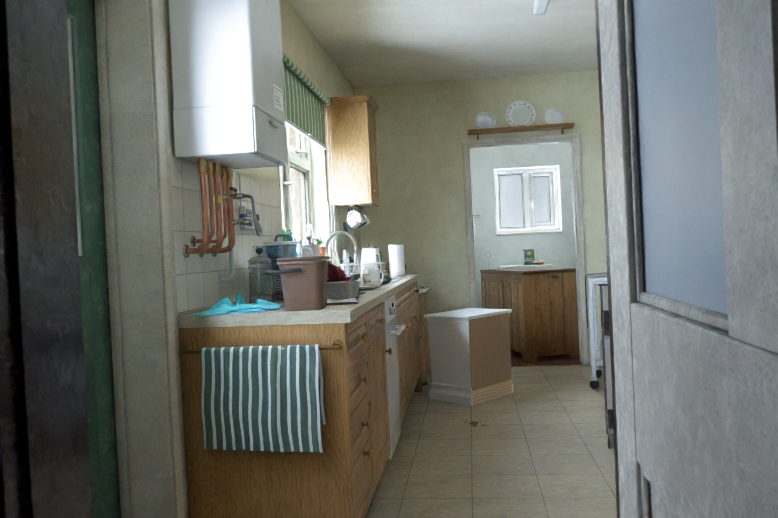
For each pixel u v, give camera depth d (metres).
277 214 3.512
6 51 1.004
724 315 0.494
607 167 0.849
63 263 1.140
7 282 0.999
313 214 4.795
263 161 2.492
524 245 8.403
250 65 2.254
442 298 6.102
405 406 3.933
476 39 4.887
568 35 4.889
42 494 1.037
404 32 4.654
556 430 3.943
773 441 0.396
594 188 5.922
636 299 0.758
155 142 2.178
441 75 5.865
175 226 2.283
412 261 6.129
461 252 6.074
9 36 1.008
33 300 1.057
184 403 2.258
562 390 5.002
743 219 0.428
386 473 3.325
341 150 4.783
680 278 0.615
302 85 4.164
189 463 2.260
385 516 2.785
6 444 0.980
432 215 6.100
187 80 2.280
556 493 2.950
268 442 2.161
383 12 4.243
